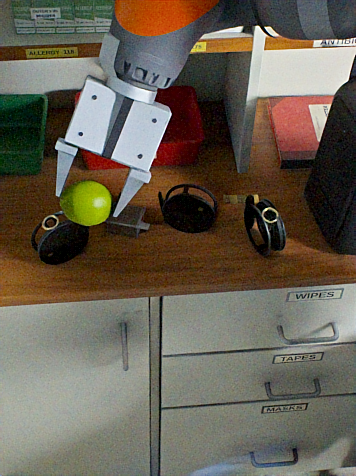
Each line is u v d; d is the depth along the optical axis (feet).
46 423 5.019
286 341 4.336
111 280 3.980
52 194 4.359
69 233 3.910
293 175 4.502
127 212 4.156
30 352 4.362
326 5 2.732
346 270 4.059
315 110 4.768
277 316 4.329
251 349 4.603
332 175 3.925
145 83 3.170
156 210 4.300
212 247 4.138
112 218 4.125
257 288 4.045
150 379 4.848
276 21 2.885
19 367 4.471
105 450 5.404
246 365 4.705
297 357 4.683
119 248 4.118
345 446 5.746
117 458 5.521
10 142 4.609
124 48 3.108
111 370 4.596
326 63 4.784
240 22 3.312
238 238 4.183
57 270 4.013
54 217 3.867
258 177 4.484
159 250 4.116
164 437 5.340
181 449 5.511
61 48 3.726
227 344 4.502
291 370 4.805
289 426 5.399
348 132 3.697
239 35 3.800
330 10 2.740
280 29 2.915
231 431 5.370
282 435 5.498
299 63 4.764
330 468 6.031
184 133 4.697
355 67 3.875
